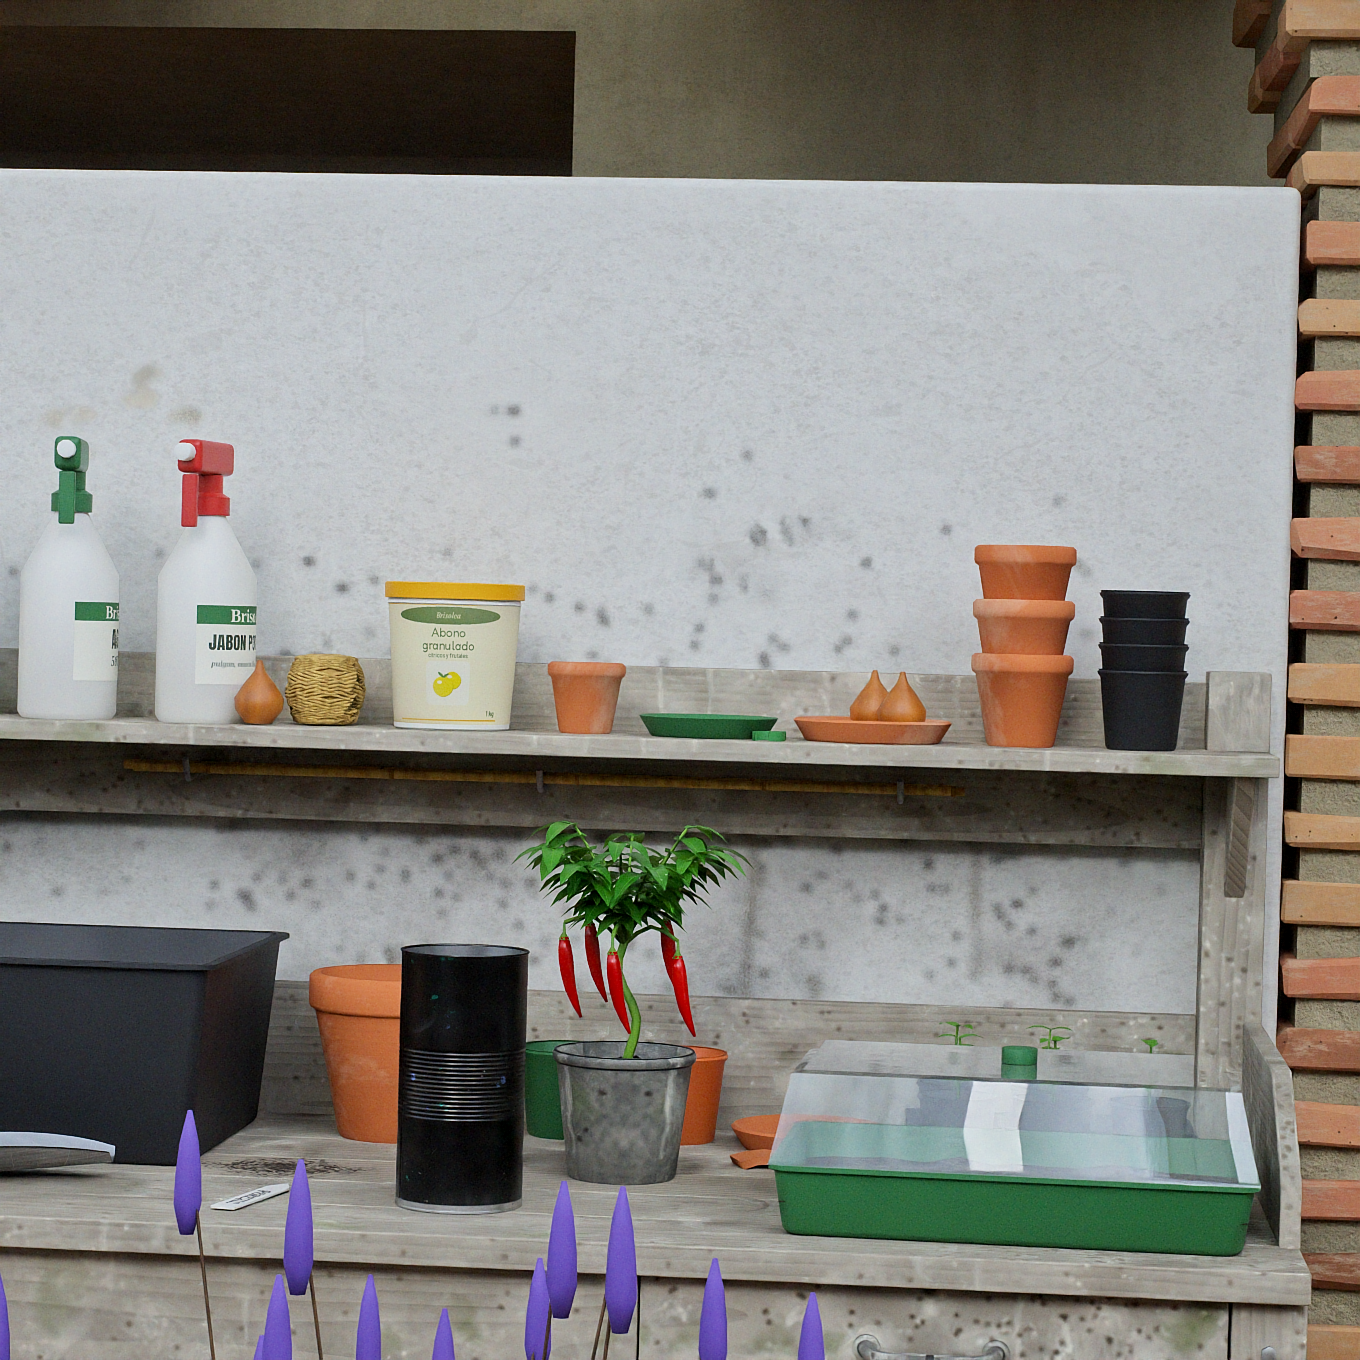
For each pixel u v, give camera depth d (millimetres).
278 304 3180
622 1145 2788
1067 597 3113
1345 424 3104
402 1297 2578
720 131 6442
